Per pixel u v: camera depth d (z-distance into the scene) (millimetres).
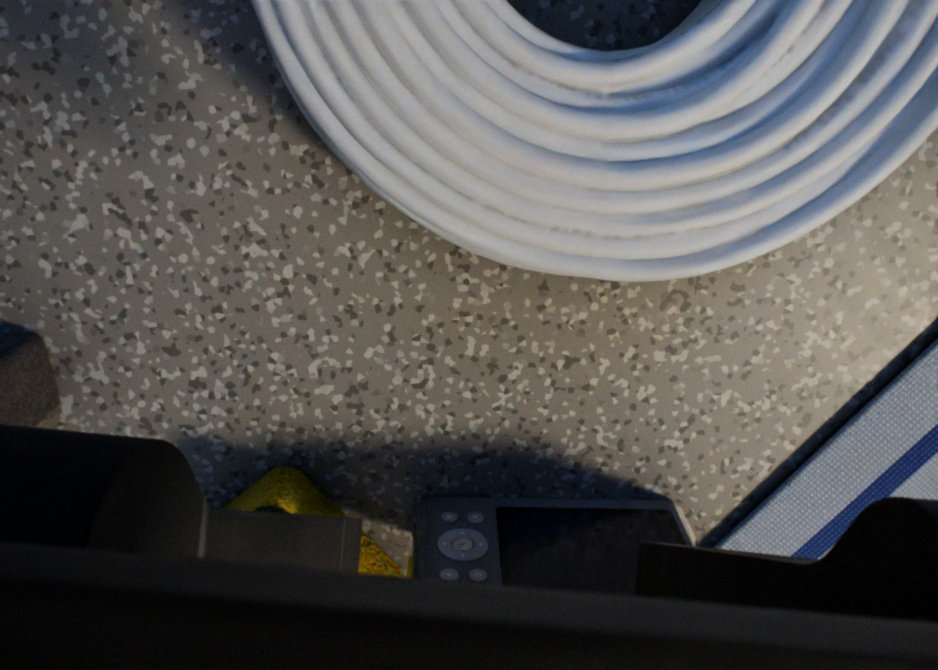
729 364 246
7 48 211
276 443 255
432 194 172
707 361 246
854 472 254
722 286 237
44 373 240
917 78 160
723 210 170
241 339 242
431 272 235
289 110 218
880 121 163
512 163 167
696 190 169
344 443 256
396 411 251
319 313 239
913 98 164
